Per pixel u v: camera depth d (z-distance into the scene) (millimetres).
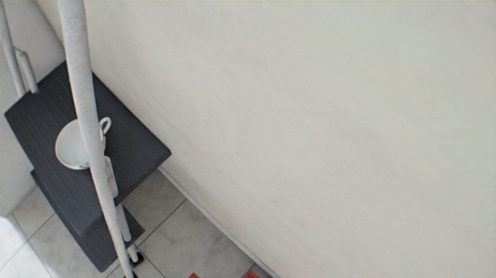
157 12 180
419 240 144
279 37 118
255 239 581
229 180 367
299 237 322
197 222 940
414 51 77
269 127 184
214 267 882
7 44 487
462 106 76
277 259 571
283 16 107
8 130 727
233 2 121
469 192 95
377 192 145
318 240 279
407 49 79
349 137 131
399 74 87
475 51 62
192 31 166
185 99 266
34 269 841
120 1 211
